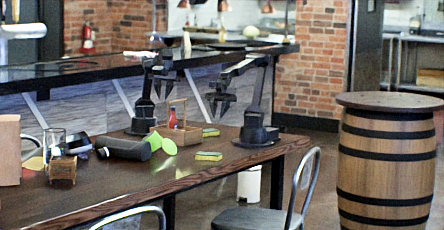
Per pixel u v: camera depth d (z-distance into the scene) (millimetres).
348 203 6201
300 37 10215
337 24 9969
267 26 13344
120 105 6843
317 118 10231
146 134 4783
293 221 4304
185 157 4303
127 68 6462
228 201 7121
